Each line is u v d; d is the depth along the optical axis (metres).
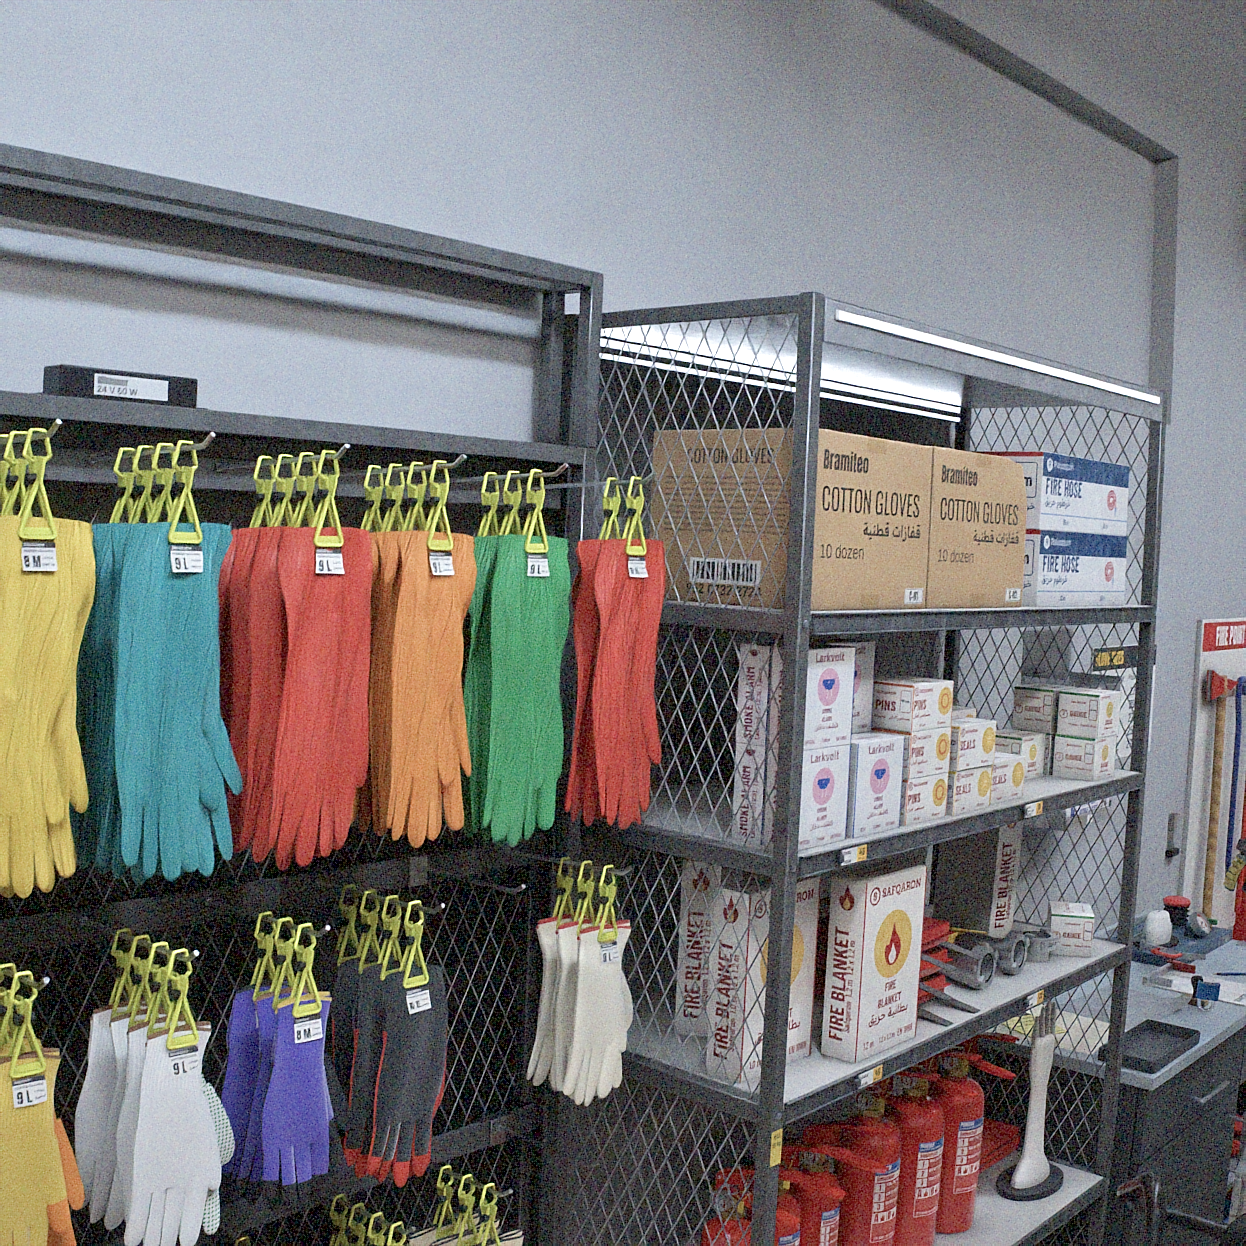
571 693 2.083
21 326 1.558
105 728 1.454
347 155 1.954
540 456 2.000
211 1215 1.469
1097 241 3.699
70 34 1.640
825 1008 2.116
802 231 2.737
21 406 1.445
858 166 2.864
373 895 1.737
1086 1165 2.832
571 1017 1.930
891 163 2.953
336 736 1.560
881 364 2.368
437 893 2.036
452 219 2.101
